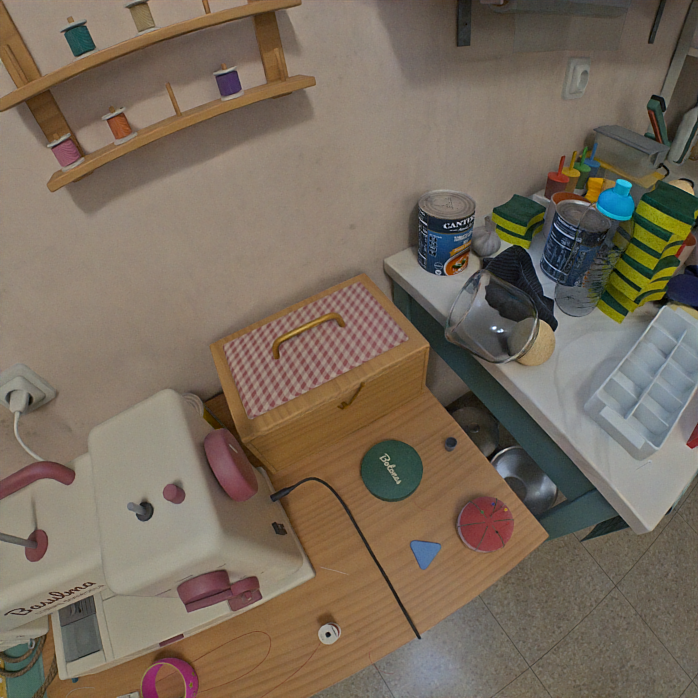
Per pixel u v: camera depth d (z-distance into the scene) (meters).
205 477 0.232
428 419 0.523
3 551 0.190
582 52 0.461
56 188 0.244
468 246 0.508
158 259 0.394
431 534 0.417
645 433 0.329
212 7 0.240
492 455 1.206
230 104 0.277
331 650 0.341
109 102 0.255
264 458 0.453
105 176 0.298
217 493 0.237
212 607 0.326
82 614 0.320
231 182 0.378
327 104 0.365
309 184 0.431
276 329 0.489
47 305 0.346
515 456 1.125
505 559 0.379
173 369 0.521
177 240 0.391
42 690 0.298
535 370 0.413
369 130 0.414
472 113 0.464
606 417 0.318
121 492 0.217
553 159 0.633
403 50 0.352
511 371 0.419
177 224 0.378
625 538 0.913
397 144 0.448
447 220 0.458
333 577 0.400
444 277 0.541
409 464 0.459
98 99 0.247
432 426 0.515
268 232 0.450
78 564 0.186
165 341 0.479
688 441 0.308
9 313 0.323
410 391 0.517
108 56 0.200
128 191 0.322
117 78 0.244
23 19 0.173
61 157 0.236
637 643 0.707
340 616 0.367
